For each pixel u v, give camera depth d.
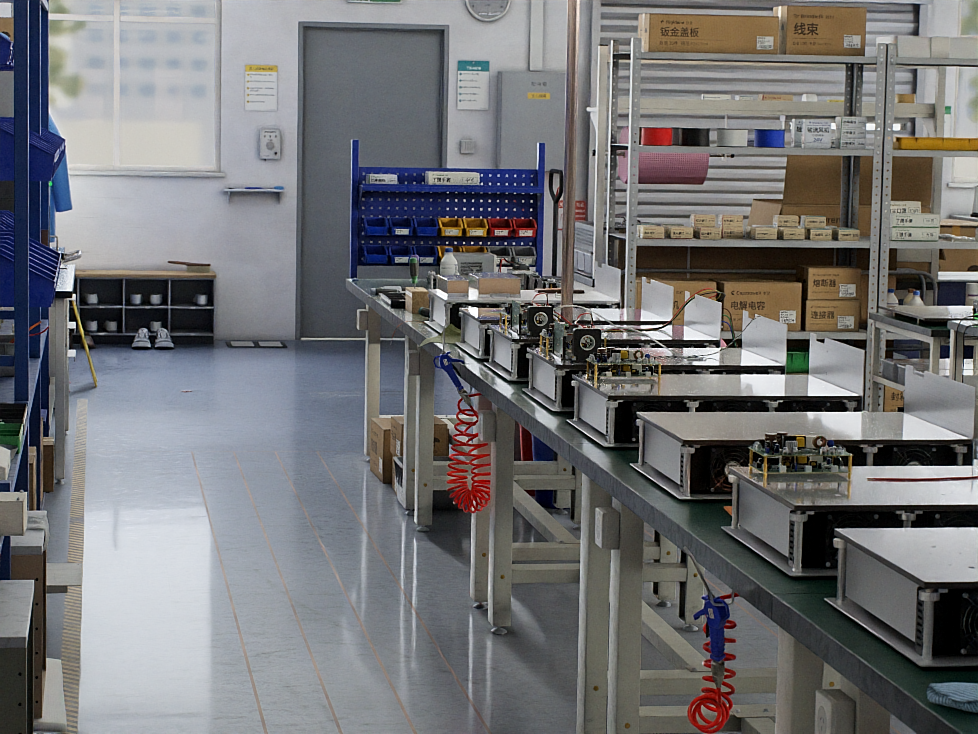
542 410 6.518
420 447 9.259
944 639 3.656
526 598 8.098
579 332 6.521
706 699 4.566
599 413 5.973
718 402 5.863
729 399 5.849
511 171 11.221
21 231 6.998
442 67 16.602
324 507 9.825
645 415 5.443
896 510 4.281
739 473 4.616
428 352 8.402
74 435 11.762
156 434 11.850
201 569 8.490
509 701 6.703
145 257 16.403
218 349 15.891
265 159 16.428
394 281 11.057
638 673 5.732
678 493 5.102
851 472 4.585
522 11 16.609
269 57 16.386
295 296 16.582
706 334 7.403
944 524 4.347
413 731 6.365
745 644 7.470
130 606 7.855
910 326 9.956
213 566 8.548
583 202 16.806
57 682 6.269
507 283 8.654
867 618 3.888
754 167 16.919
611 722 5.785
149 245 16.399
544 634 7.555
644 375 6.157
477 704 6.662
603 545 5.696
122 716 6.465
